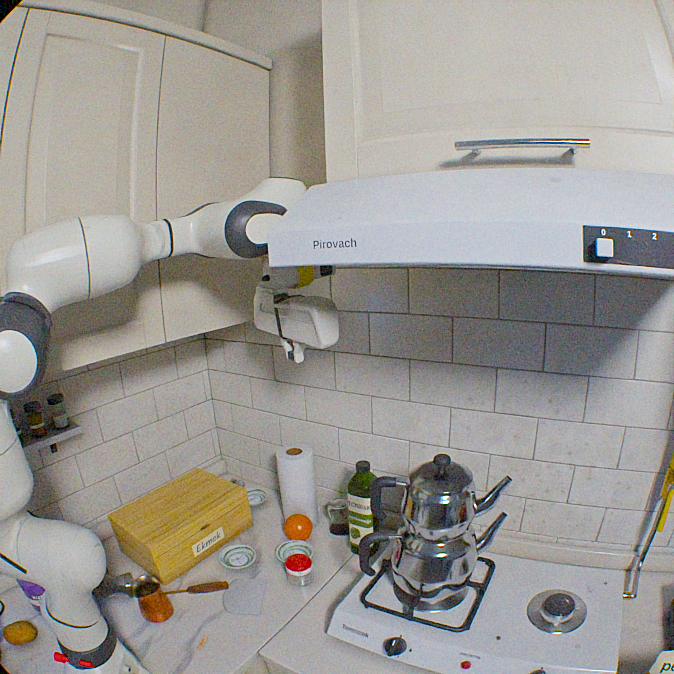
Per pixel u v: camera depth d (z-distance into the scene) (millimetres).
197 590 668
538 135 441
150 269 761
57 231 396
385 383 1001
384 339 978
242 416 1285
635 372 700
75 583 411
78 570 413
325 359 1074
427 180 470
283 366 1152
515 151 462
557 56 395
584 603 602
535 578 711
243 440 1309
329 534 1046
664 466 686
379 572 778
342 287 1005
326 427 1121
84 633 442
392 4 481
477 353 871
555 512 838
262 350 1180
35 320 359
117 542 899
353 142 571
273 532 1054
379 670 597
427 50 480
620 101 372
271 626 715
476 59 451
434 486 638
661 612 562
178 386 1219
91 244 420
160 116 714
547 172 406
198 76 773
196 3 1006
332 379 1076
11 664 422
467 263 394
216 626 700
